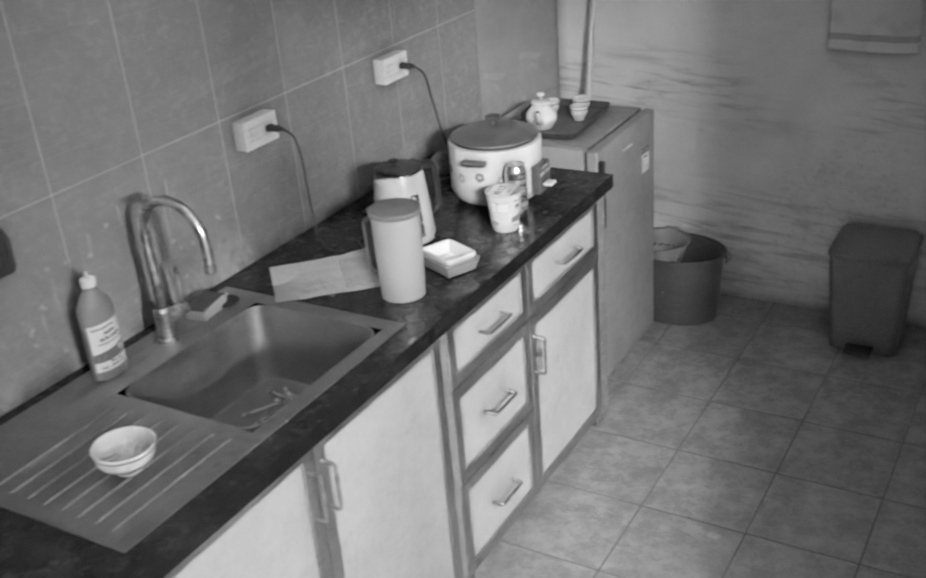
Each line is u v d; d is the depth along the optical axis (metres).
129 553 1.740
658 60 3.921
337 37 2.892
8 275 2.111
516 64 3.821
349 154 3.027
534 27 3.895
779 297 4.089
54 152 2.158
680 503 3.063
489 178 2.891
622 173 3.429
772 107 3.789
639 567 2.836
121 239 2.348
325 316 2.440
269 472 1.940
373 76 3.065
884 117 3.616
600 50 4.016
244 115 2.624
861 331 3.687
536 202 2.980
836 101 3.672
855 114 3.659
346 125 2.992
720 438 3.335
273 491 2.006
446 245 2.662
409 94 3.242
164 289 2.486
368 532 2.327
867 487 3.070
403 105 3.223
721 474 3.171
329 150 2.943
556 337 3.041
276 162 2.758
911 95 3.544
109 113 2.262
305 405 2.104
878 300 3.602
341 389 2.154
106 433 1.949
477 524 2.794
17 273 2.128
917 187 3.662
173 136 2.432
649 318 3.893
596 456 3.295
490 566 2.880
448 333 2.478
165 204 2.193
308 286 2.587
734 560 2.835
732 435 3.345
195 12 2.428
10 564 1.735
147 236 2.275
